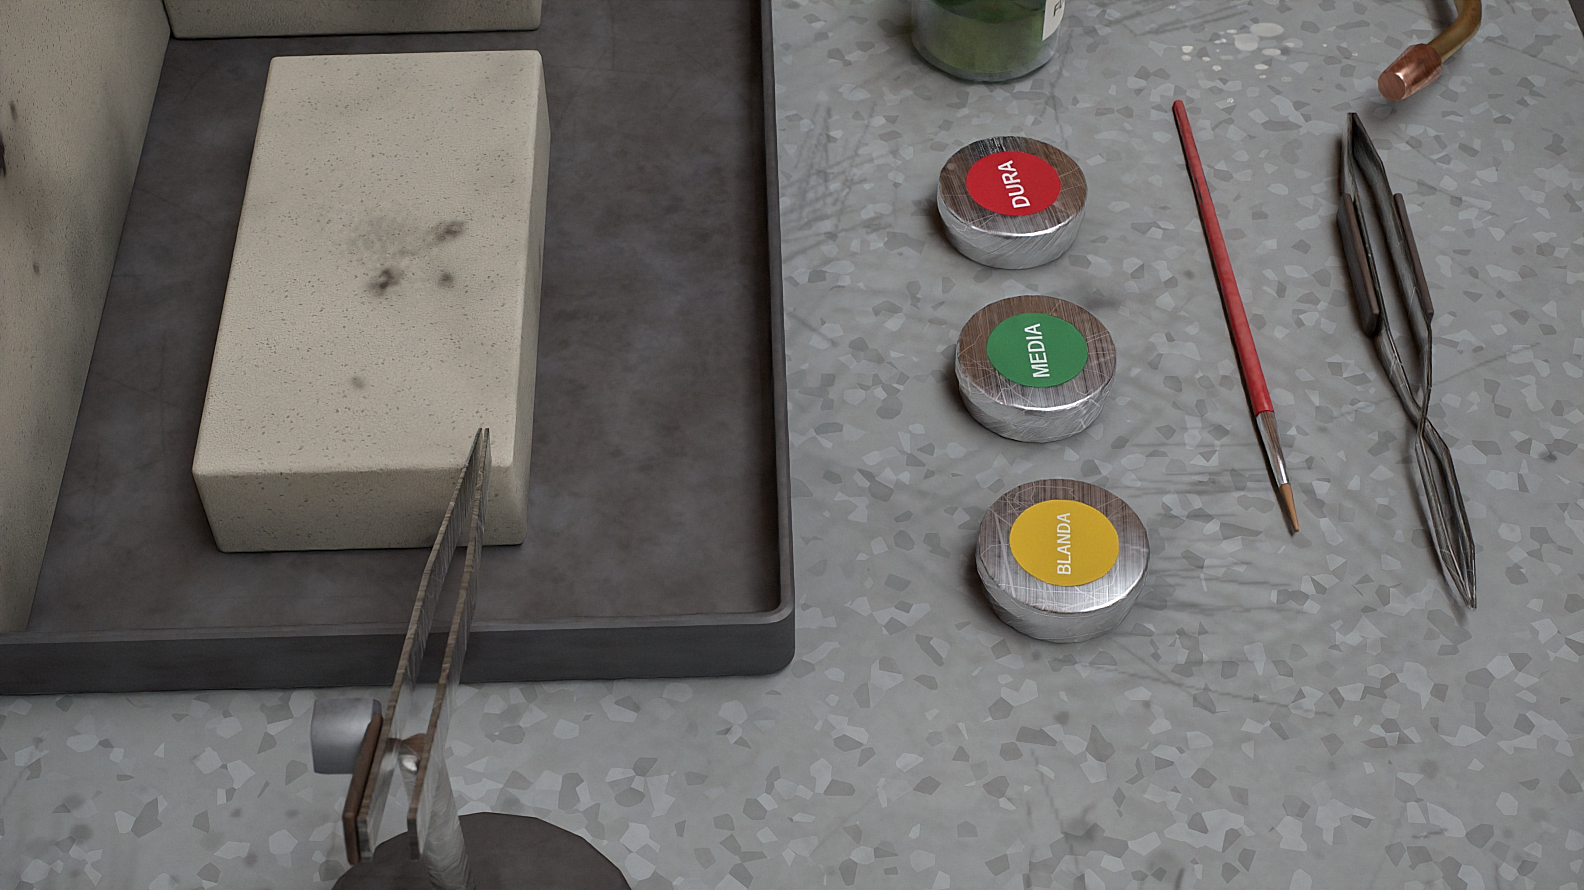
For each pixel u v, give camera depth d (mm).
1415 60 575
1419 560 493
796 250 558
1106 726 464
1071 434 516
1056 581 472
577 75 599
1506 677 472
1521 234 561
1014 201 550
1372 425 519
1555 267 553
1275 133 587
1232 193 572
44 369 493
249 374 485
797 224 565
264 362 488
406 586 486
